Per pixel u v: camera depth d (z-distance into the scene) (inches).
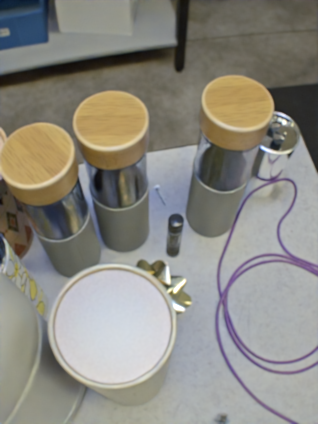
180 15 62.09
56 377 13.34
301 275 21.74
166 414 18.80
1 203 18.07
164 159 24.93
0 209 18.17
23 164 14.06
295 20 80.43
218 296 21.33
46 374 12.12
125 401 14.85
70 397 16.13
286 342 20.21
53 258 19.61
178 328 20.63
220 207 19.68
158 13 70.35
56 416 15.10
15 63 65.37
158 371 10.18
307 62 74.94
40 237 17.62
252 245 22.53
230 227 22.63
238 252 22.36
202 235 22.59
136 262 22.16
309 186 24.11
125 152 14.62
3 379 8.79
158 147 66.28
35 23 63.35
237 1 82.82
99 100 15.24
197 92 71.28
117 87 71.88
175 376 19.60
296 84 72.36
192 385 19.40
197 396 19.16
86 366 10.14
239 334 20.45
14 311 9.09
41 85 72.41
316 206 23.53
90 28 67.31
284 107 69.74
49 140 14.48
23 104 70.55
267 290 21.42
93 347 10.35
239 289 21.47
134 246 21.90
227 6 81.99
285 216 23.10
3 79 73.33
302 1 83.48
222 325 20.67
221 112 14.97
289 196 23.82
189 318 20.85
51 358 12.51
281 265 22.01
